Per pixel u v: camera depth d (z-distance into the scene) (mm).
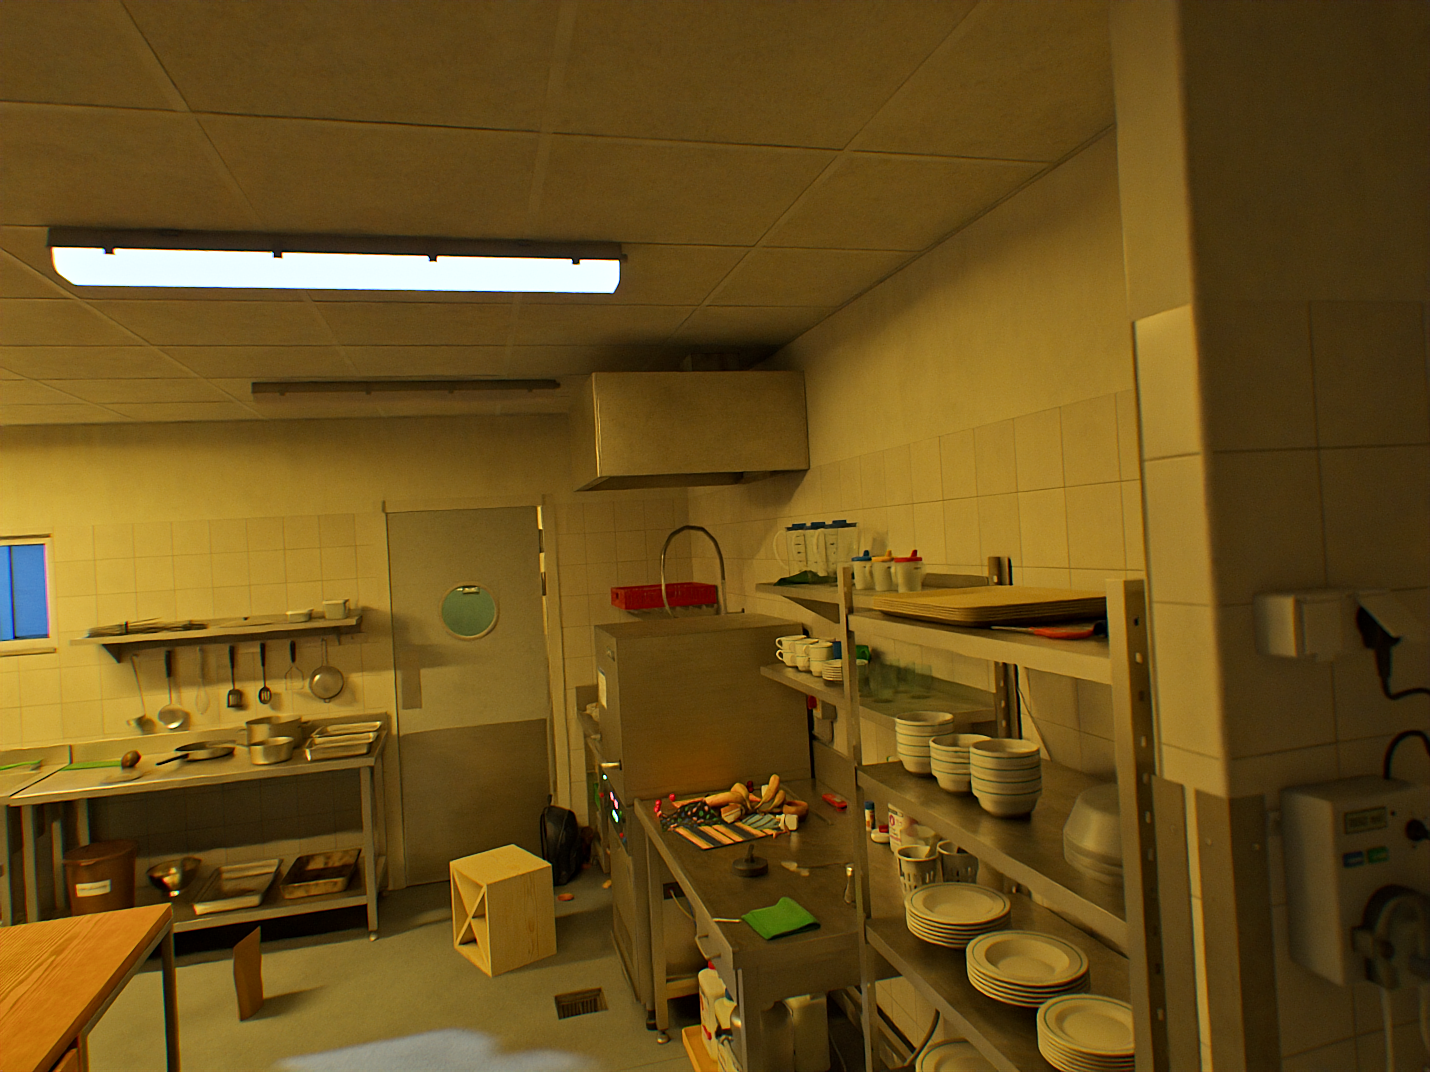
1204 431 1064
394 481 5063
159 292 2515
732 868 2620
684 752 3452
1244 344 1078
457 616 6669
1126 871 1225
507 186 1918
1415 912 1020
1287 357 1094
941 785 1881
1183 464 1095
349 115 1571
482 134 1666
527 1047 3347
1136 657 1248
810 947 2161
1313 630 1020
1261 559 1077
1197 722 1095
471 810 5125
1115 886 1364
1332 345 1112
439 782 5084
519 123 1637
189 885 4626
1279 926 1071
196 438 4813
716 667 3493
